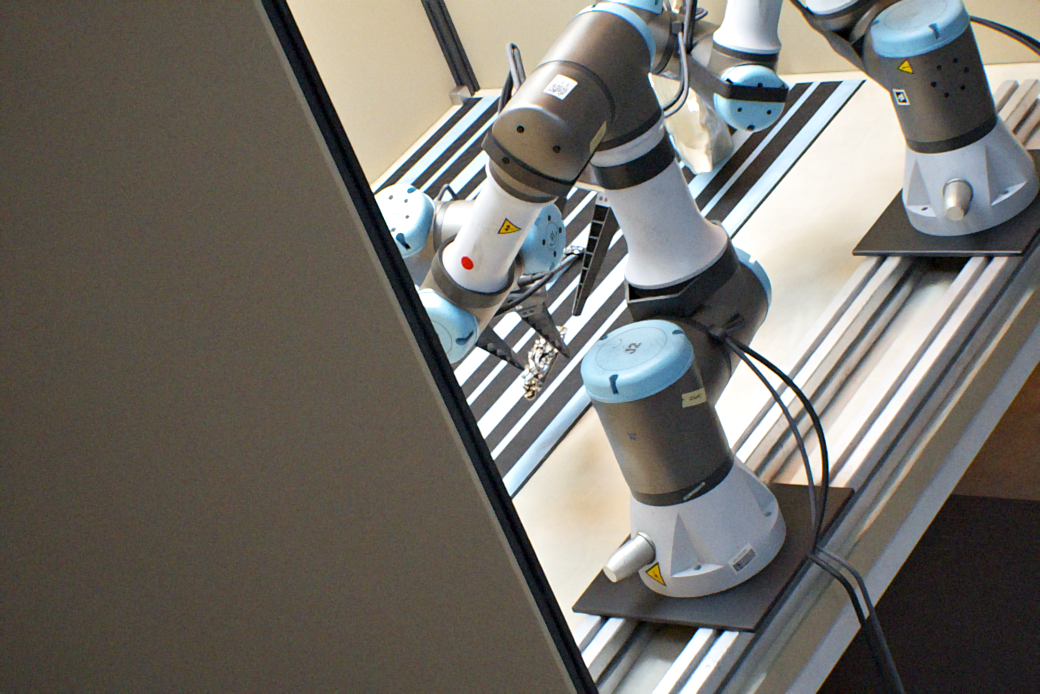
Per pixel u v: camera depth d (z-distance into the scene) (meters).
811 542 2.014
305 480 1.816
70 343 1.868
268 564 1.912
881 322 2.367
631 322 2.556
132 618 2.073
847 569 2.005
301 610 1.927
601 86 1.931
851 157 2.686
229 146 1.627
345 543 1.839
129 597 2.054
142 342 1.818
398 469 1.747
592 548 2.242
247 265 1.695
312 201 1.617
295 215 1.635
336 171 1.591
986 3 2.704
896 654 2.956
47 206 1.776
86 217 1.759
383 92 3.082
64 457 1.973
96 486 1.975
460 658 1.852
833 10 2.398
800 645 2.042
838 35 2.424
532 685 1.824
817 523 2.014
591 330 2.571
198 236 1.704
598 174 2.019
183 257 1.728
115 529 2.000
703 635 2.008
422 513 1.764
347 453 1.768
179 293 1.756
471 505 1.728
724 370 2.034
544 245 2.119
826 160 2.700
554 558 2.250
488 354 2.606
